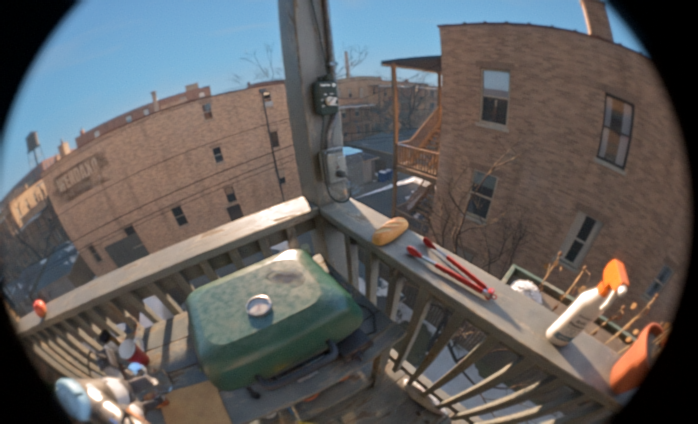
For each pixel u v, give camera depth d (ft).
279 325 1.318
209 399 1.292
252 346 1.179
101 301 1.473
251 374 1.148
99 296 1.450
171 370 1.493
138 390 0.561
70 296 1.292
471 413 1.825
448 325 1.785
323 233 3.140
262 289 1.596
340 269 3.704
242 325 1.300
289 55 1.980
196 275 2.454
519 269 1.844
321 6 1.644
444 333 1.871
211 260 2.516
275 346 1.231
